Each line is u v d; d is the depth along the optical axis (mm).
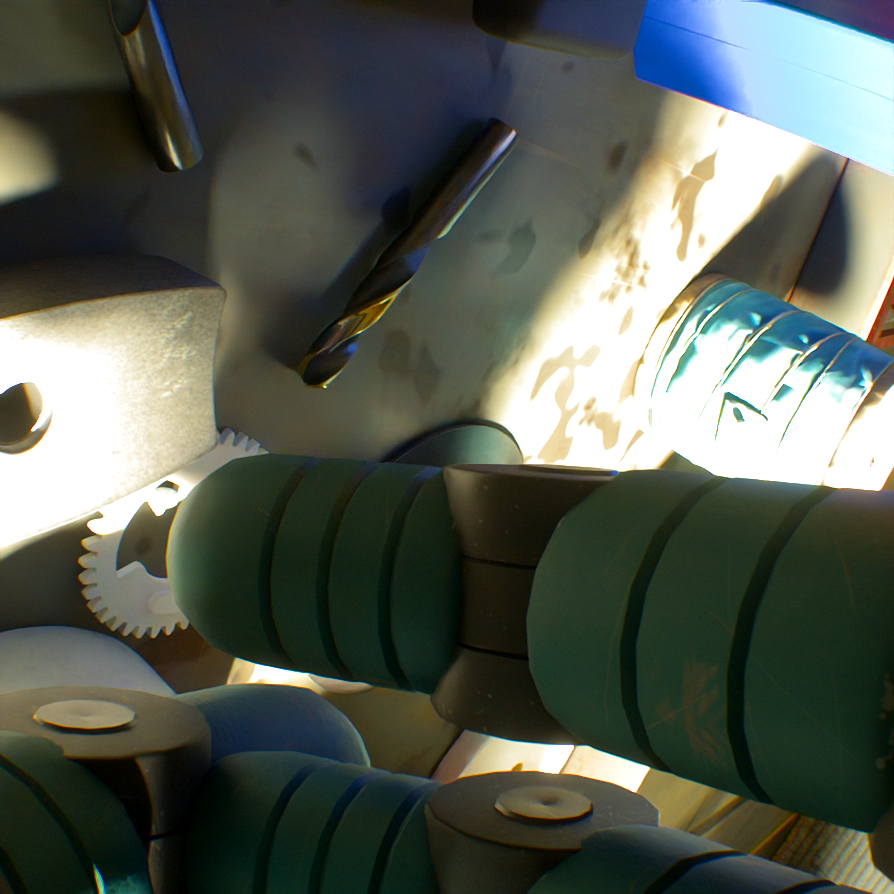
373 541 107
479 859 102
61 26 169
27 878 89
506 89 264
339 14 214
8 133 172
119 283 187
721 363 368
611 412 391
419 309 282
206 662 286
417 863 107
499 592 101
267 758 124
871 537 75
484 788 117
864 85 242
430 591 104
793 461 353
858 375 347
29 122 175
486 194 279
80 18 171
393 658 108
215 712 135
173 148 191
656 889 92
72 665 224
